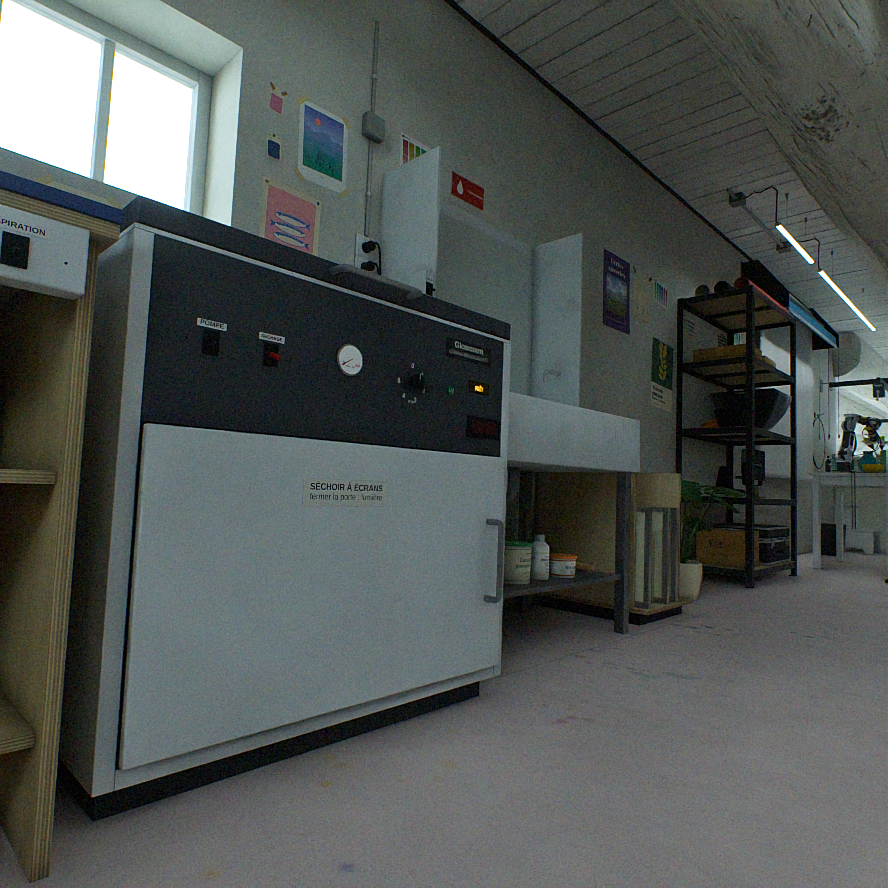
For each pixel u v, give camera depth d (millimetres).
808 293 5693
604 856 872
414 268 2015
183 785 1002
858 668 1911
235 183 1791
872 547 6120
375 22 2178
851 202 2905
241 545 1013
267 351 1073
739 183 3750
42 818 776
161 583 920
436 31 2417
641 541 2461
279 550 1063
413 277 1962
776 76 2061
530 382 2725
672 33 2548
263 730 1034
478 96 2593
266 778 1063
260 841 876
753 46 1935
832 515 6843
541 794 1045
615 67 2767
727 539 3736
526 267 2715
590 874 830
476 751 1206
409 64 2307
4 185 738
